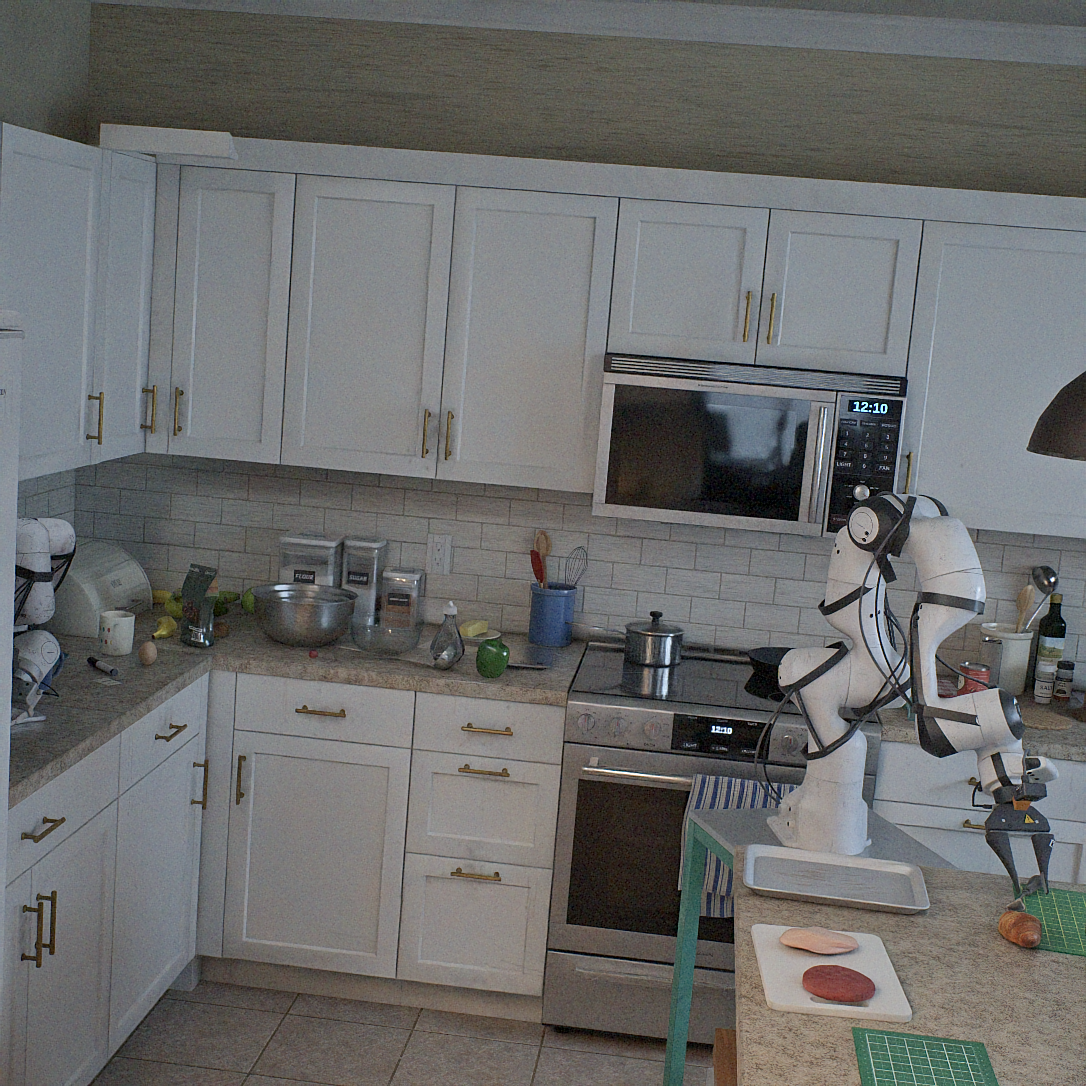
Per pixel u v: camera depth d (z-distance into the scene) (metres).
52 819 3.060
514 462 4.192
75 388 3.807
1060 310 3.984
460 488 4.534
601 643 4.497
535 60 4.352
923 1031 2.184
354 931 4.101
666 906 4.284
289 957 4.123
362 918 4.094
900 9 4.084
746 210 4.028
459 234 4.116
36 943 3.078
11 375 2.374
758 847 2.840
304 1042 3.963
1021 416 4.031
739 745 3.870
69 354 3.752
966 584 2.833
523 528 4.530
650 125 4.342
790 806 3.127
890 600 4.443
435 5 4.332
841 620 3.023
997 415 4.037
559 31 4.328
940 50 4.223
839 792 3.066
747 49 4.286
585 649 4.451
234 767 4.066
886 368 4.044
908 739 3.855
